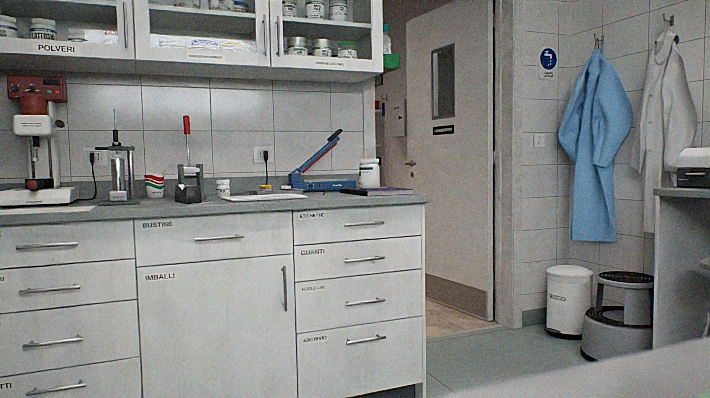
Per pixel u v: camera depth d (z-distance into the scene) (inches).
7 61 79.10
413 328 86.34
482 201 131.78
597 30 121.07
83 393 68.21
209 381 74.26
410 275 85.52
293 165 103.97
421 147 153.52
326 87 105.58
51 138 81.92
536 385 12.78
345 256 80.98
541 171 127.51
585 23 124.19
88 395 68.45
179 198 76.99
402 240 84.57
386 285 83.97
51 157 81.85
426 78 149.66
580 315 117.75
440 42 143.24
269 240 76.30
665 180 104.67
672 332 93.18
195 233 72.31
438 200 147.67
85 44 77.22
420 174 154.66
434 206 149.45
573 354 109.48
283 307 77.72
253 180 100.37
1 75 84.72
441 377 99.19
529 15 123.35
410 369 86.59
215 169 98.33
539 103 126.03
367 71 94.40
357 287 82.07
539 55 125.06
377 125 197.19
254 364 76.58
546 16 125.25
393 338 85.04
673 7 103.84
